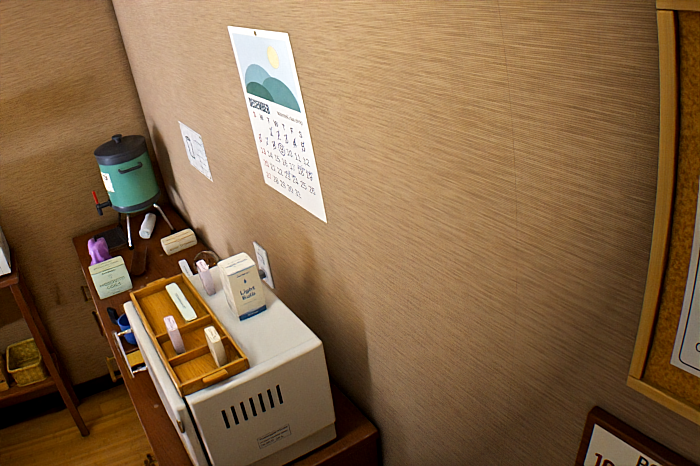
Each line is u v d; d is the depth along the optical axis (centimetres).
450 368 71.0
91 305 238.8
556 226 47.6
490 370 61.7
